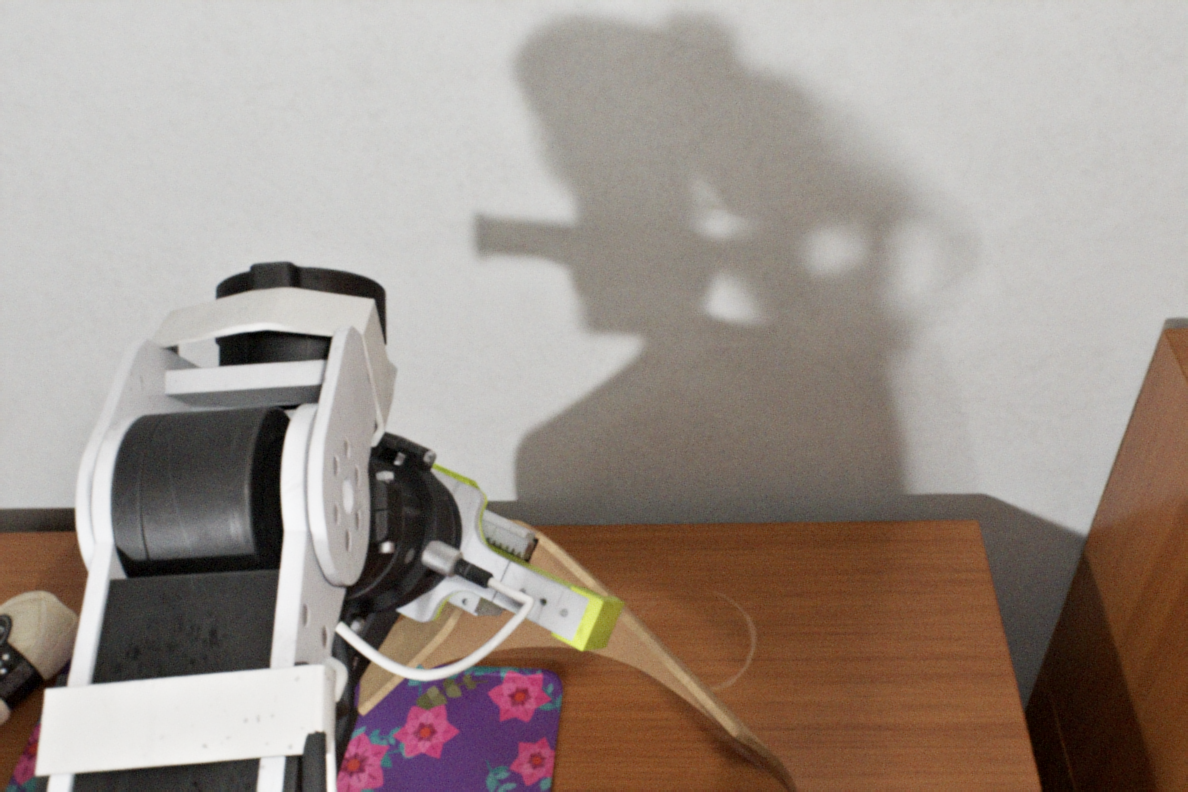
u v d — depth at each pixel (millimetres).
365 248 726
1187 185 668
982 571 811
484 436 847
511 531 501
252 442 331
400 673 425
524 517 913
